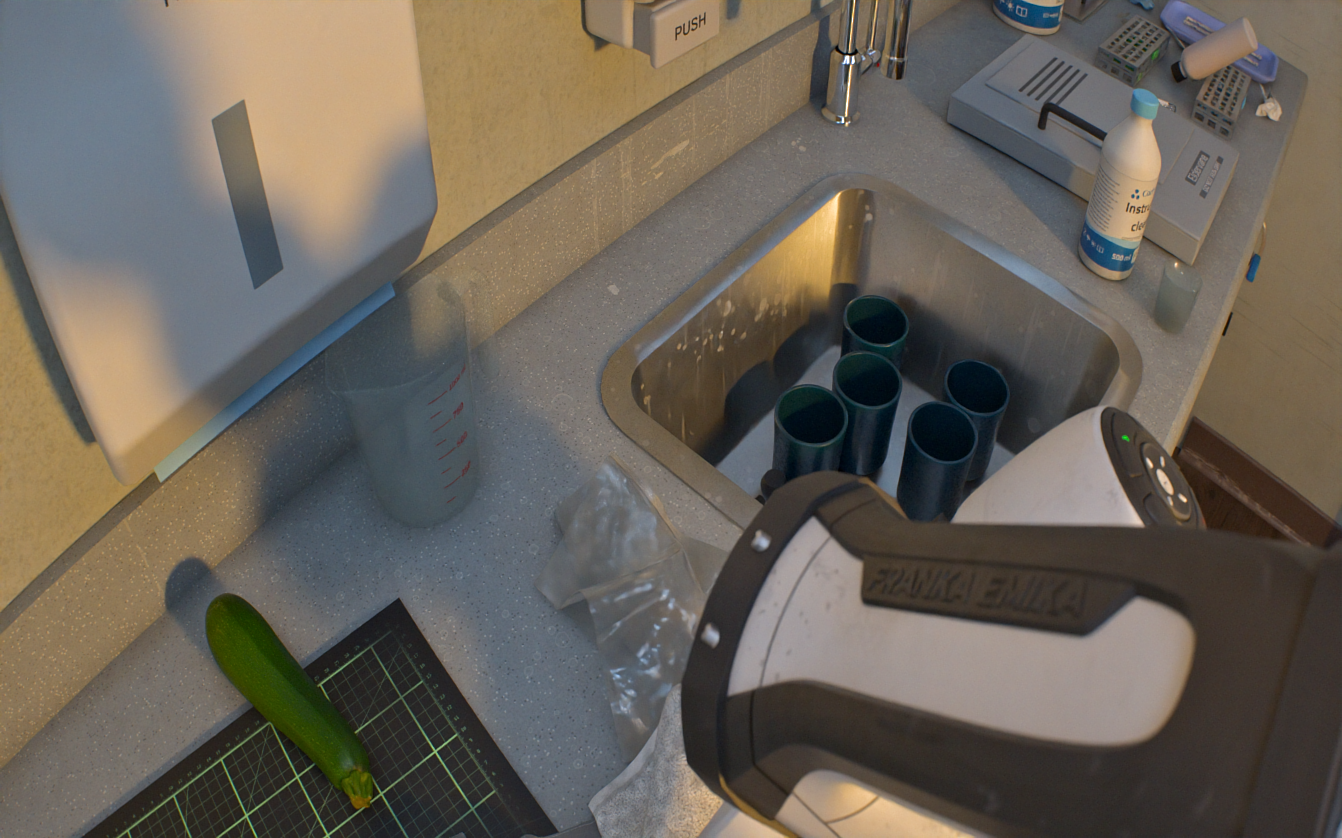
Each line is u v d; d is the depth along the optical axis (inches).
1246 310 71.13
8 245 19.23
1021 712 6.88
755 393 43.29
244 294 21.29
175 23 16.64
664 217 41.10
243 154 19.60
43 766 23.64
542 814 24.42
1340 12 53.02
